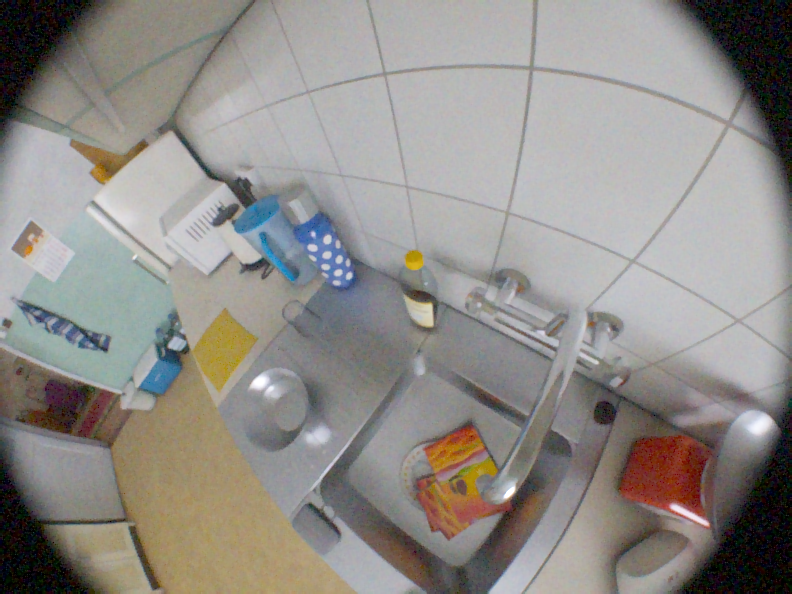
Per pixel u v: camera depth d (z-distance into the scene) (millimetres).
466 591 239
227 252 868
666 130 79
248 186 630
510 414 430
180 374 1676
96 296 1100
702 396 167
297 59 215
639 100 80
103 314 1178
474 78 145
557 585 177
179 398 1534
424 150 241
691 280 124
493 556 278
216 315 701
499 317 288
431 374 596
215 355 604
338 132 296
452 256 370
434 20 119
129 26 66
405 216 366
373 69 186
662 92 65
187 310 768
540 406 143
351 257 683
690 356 162
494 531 347
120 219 720
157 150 730
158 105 364
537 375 390
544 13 77
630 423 284
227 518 962
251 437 392
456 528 357
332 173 392
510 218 240
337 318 575
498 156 192
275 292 685
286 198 401
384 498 450
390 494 453
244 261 747
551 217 203
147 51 120
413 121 217
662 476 161
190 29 137
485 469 401
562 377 147
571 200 175
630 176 121
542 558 215
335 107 258
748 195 52
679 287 138
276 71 247
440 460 435
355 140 291
